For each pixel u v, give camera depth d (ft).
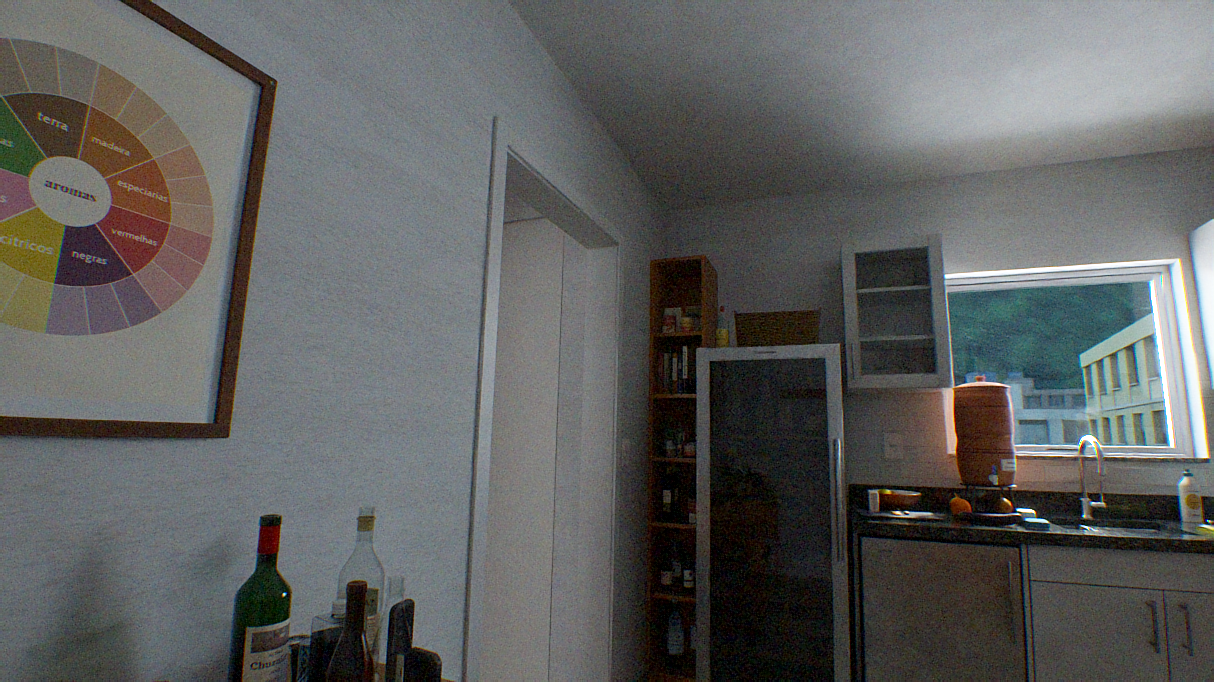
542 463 8.515
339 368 3.588
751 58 6.507
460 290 4.810
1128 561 6.088
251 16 3.080
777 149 8.593
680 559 9.590
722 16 5.852
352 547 3.616
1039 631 6.305
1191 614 5.791
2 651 2.005
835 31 6.006
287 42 3.297
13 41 2.078
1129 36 5.807
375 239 3.920
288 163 3.288
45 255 2.171
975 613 6.571
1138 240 8.081
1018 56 6.247
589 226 7.634
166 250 2.608
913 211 9.380
